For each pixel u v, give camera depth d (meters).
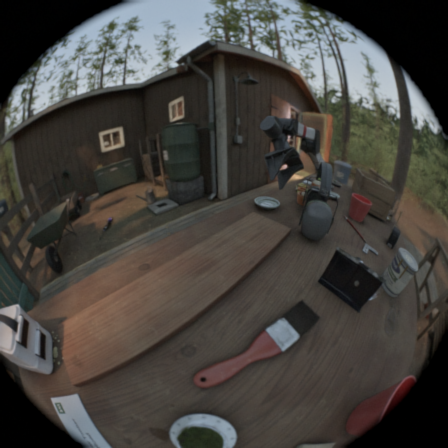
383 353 0.096
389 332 0.122
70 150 2.429
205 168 2.485
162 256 0.364
